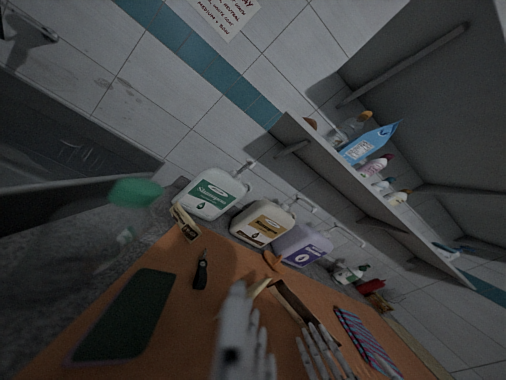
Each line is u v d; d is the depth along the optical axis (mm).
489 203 492
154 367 139
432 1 222
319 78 421
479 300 659
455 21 225
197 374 153
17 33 348
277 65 402
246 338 71
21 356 107
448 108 328
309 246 493
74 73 387
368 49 323
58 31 350
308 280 524
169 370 143
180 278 234
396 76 336
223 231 457
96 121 435
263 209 433
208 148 496
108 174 504
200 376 153
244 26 363
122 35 359
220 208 423
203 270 262
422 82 316
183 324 183
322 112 463
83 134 434
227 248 388
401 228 517
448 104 322
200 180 373
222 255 350
